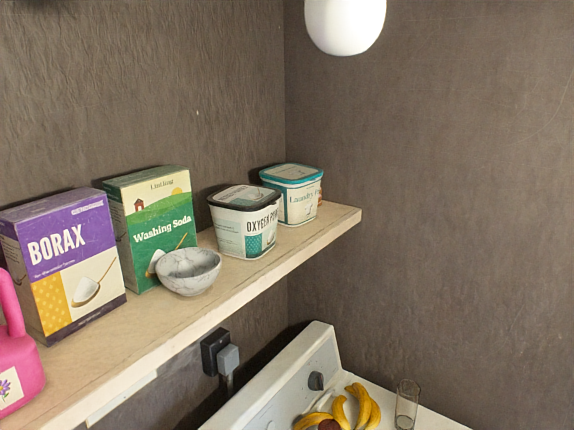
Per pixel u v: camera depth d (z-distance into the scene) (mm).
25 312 717
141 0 865
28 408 596
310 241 1082
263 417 1157
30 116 741
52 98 765
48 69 749
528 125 966
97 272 766
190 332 772
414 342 1338
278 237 1106
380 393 1395
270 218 995
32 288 670
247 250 980
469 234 1126
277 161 1372
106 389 643
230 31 1084
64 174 812
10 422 574
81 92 805
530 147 978
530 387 1162
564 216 982
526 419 1199
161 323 773
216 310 820
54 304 707
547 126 945
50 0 728
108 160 881
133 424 1100
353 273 1392
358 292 1405
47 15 729
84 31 785
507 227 1064
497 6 928
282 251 1033
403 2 1038
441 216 1155
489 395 1244
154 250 863
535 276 1062
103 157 871
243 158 1231
